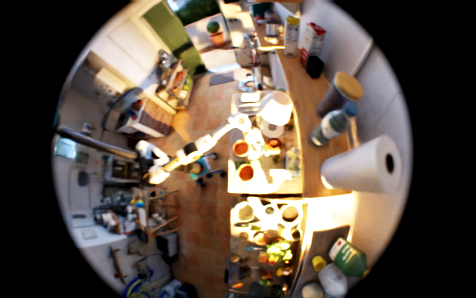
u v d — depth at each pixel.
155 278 1.132
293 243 0.638
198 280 1.408
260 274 0.606
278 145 0.738
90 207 1.097
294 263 0.560
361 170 0.129
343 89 0.179
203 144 0.655
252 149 0.850
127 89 1.284
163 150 2.289
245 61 2.082
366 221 0.156
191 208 1.815
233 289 0.616
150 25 0.994
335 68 0.274
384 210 0.100
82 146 1.085
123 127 1.718
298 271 0.464
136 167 2.350
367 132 0.194
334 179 0.228
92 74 0.619
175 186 2.000
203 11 1.973
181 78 2.132
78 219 0.602
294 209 0.661
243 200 0.827
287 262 0.557
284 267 0.511
